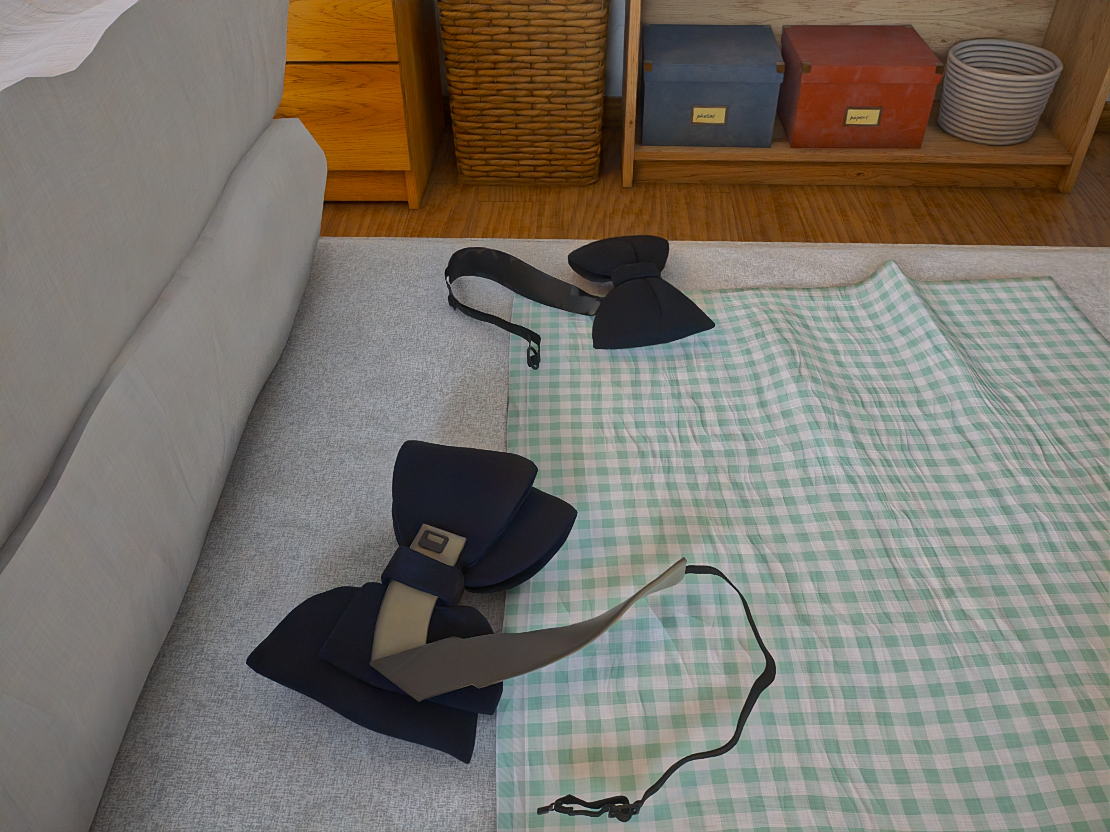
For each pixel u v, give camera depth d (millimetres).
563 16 1698
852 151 1865
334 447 491
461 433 498
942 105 1930
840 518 445
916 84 1786
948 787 341
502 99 1812
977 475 464
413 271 625
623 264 578
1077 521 439
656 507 452
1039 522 438
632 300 545
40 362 302
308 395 524
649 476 468
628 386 524
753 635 394
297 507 458
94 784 334
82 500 324
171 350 392
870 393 515
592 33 1723
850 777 345
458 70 1778
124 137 355
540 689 375
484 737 363
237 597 417
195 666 389
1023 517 441
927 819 332
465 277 618
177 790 347
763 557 427
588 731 361
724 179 1925
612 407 510
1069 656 383
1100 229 1770
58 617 305
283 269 535
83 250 327
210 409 431
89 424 332
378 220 1833
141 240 372
